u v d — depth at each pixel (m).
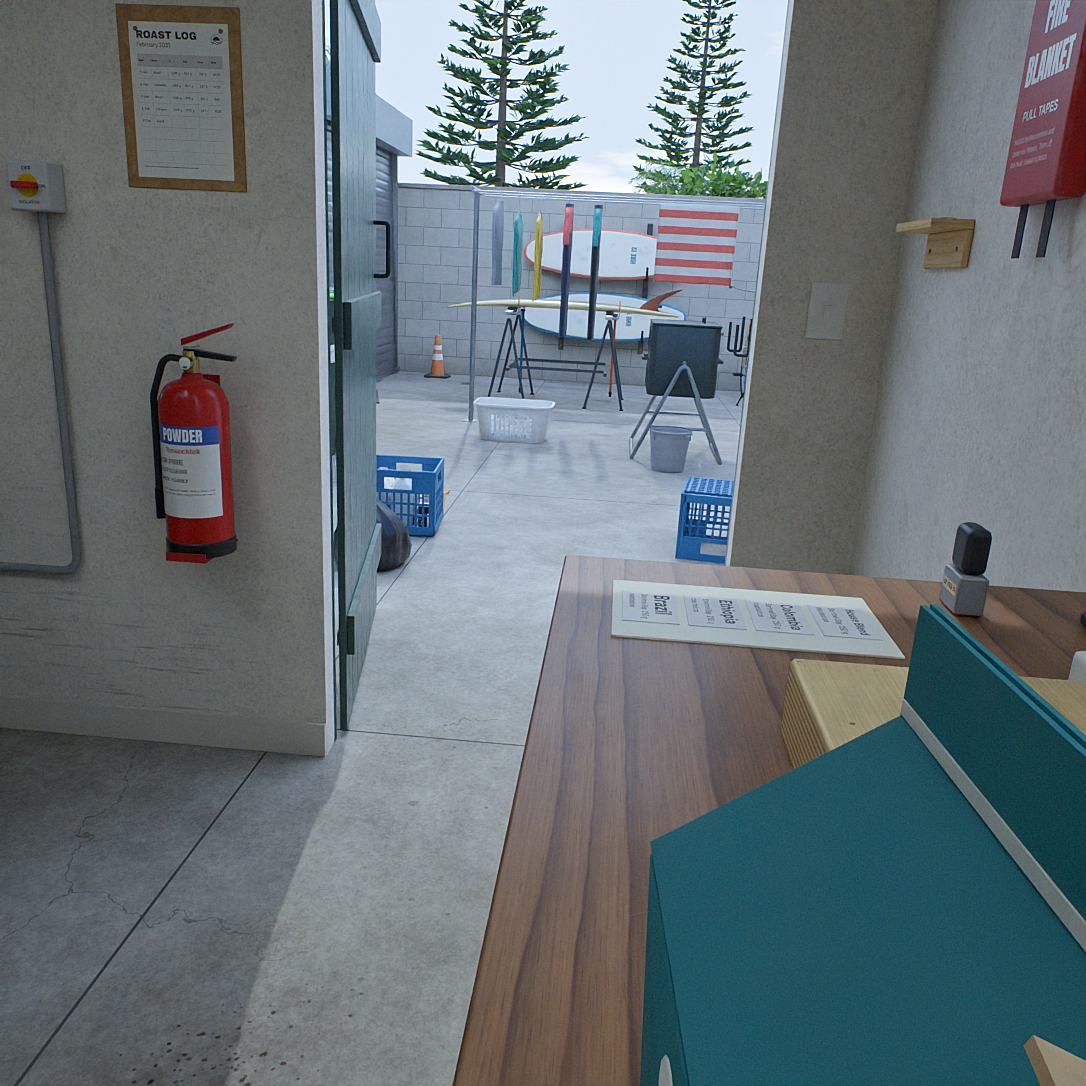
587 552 4.135
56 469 2.179
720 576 0.979
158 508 2.058
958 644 0.212
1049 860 0.171
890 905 0.191
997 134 1.419
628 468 5.975
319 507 2.149
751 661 0.764
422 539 4.203
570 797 0.553
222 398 1.990
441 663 2.904
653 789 0.566
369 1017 1.530
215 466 1.997
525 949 0.427
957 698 0.211
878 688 0.586
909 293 1.798
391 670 2.836
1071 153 1.114
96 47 1.907
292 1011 1.534
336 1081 1.408
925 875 0.193
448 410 7.986
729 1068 0.178
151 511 2.188
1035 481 1.208
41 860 1.878
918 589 0.969
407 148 9.696
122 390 2.110
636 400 9.243
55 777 2.173
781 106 1.831
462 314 10.462
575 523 4.602
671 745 0.620
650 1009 0.243
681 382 6.177
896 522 1.776
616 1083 0.359
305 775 2.236
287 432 2.104
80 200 1.998
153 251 2.015
